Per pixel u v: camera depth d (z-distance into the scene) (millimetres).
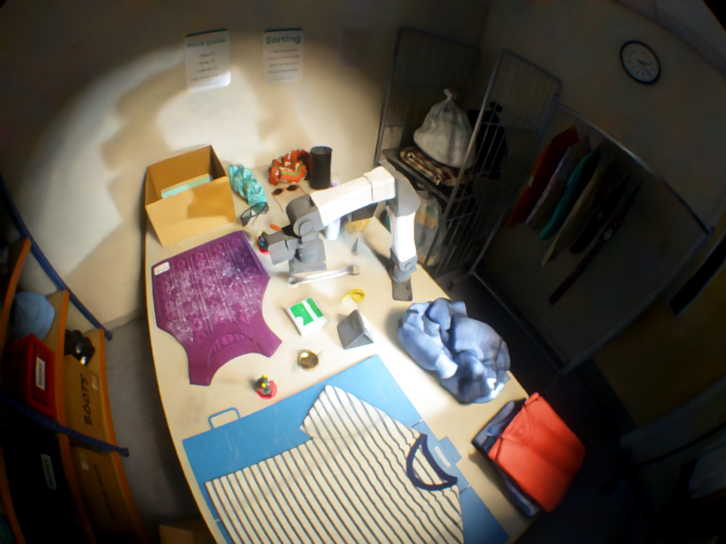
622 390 1303
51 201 747
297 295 886
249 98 1099
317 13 893
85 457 666
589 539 771
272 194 1182
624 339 1273
